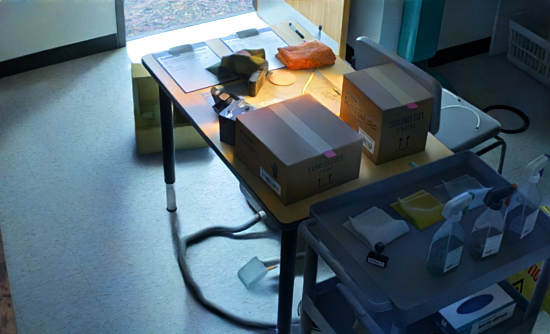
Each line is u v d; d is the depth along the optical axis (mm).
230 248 3391
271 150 2412
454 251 2117
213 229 3449
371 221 2328
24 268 3230
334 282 2574
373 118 2564
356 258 2211
